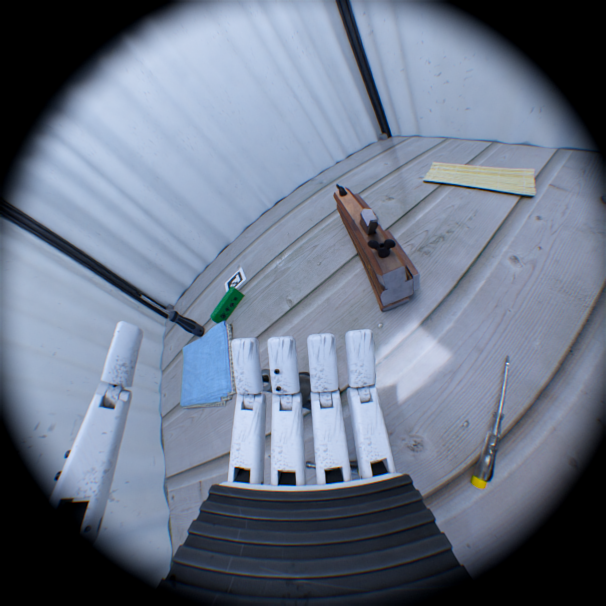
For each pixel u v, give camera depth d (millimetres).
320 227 417
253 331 347
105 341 346
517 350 124
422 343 196
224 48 236
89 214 321
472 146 317
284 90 373
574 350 86
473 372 145
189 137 368
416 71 286
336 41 299
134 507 161
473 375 144
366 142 611
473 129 307
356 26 259
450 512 84
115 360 51
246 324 367
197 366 360
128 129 265
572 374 80
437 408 149
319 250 375
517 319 137
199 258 638
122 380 51
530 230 161
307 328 292
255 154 492
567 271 114
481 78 197
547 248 138
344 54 335
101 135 236
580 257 107
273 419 77
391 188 376
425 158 384
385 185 393
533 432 82
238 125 406
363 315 257
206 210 539
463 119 307
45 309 219
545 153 185
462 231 232
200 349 384
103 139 245
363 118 529
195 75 256
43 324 201
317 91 413
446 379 159
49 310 227
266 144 493
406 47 245
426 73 275
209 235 609
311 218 459
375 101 459
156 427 332
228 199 560
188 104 303
